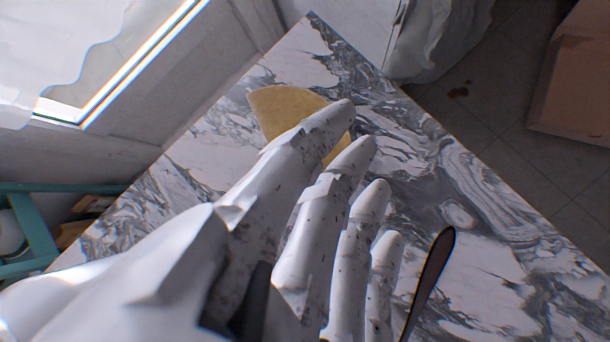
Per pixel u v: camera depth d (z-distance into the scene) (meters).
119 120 0.796
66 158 0.805
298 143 0.059
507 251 0.177
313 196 0.068
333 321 0.053
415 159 0.198
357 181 0.082
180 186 0.243
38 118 0.637
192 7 0.699
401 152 0.201
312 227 0.056
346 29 0.615
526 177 0.845
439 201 0.191
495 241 0.179
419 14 0.404
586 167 0.810
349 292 0.059
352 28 0.587
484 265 0.179
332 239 0.057
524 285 0.172
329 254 0.053
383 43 0.528
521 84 0.883
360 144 0.092
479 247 0.181
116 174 1.026
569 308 0.165
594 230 0.785
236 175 0.231
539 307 0.169
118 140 0.862
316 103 0.193
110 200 0.985
